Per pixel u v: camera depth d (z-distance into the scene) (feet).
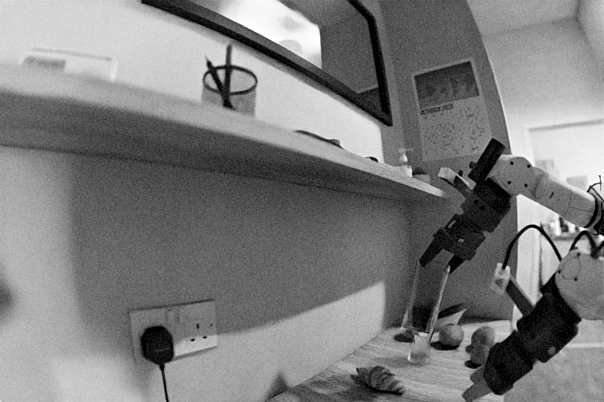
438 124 3.144
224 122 0.817
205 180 1.400
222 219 1.460
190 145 0.940
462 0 2.716
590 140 9.814
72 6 0.838
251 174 1.517
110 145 0.867
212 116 0.786
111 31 1.012
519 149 5.934
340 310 2.189
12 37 0.646
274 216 1.731
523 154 5.843
